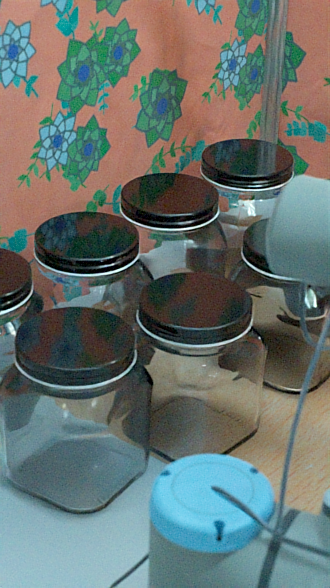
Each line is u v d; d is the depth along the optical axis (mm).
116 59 1476
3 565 1150
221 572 882
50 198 1467
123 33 1470
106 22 1439
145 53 1517
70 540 1181
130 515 1215
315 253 869
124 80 1502
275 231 877
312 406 1378
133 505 1227
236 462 931
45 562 1155
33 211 1450
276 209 878
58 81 1407
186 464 927
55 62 1393
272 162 1539
